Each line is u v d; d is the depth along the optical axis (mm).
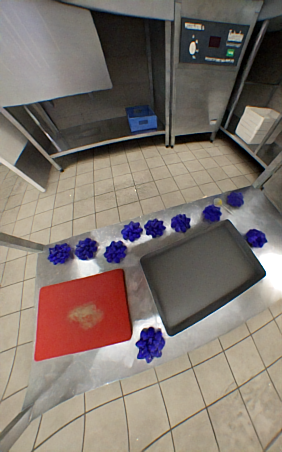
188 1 488
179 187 1016
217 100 943
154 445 377
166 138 1183
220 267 483
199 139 1411
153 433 388
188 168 1137
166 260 492
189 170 1124
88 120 1208
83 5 434
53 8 432
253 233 515
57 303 393
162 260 492
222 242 534
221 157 1246
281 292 440
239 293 405
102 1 437
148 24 754
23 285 629
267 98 984
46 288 413
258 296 435
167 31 548
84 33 480
